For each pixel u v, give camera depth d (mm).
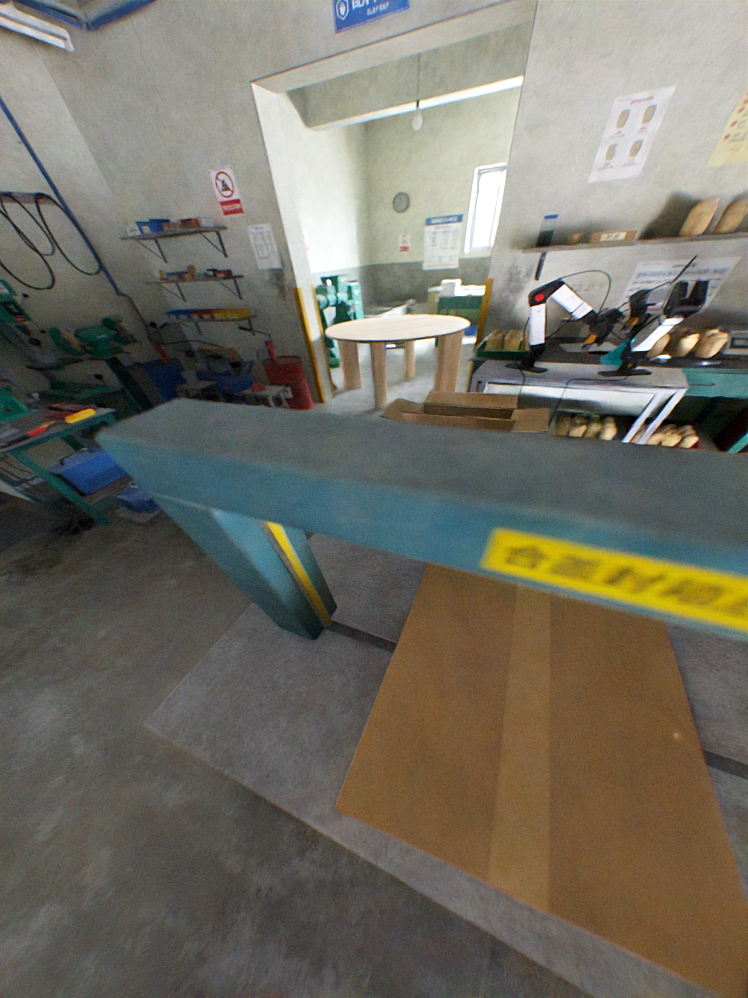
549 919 334
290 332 2859
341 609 643
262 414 246
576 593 172
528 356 1545
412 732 351
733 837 371
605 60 1337
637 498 140
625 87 1368
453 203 5006
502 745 337
